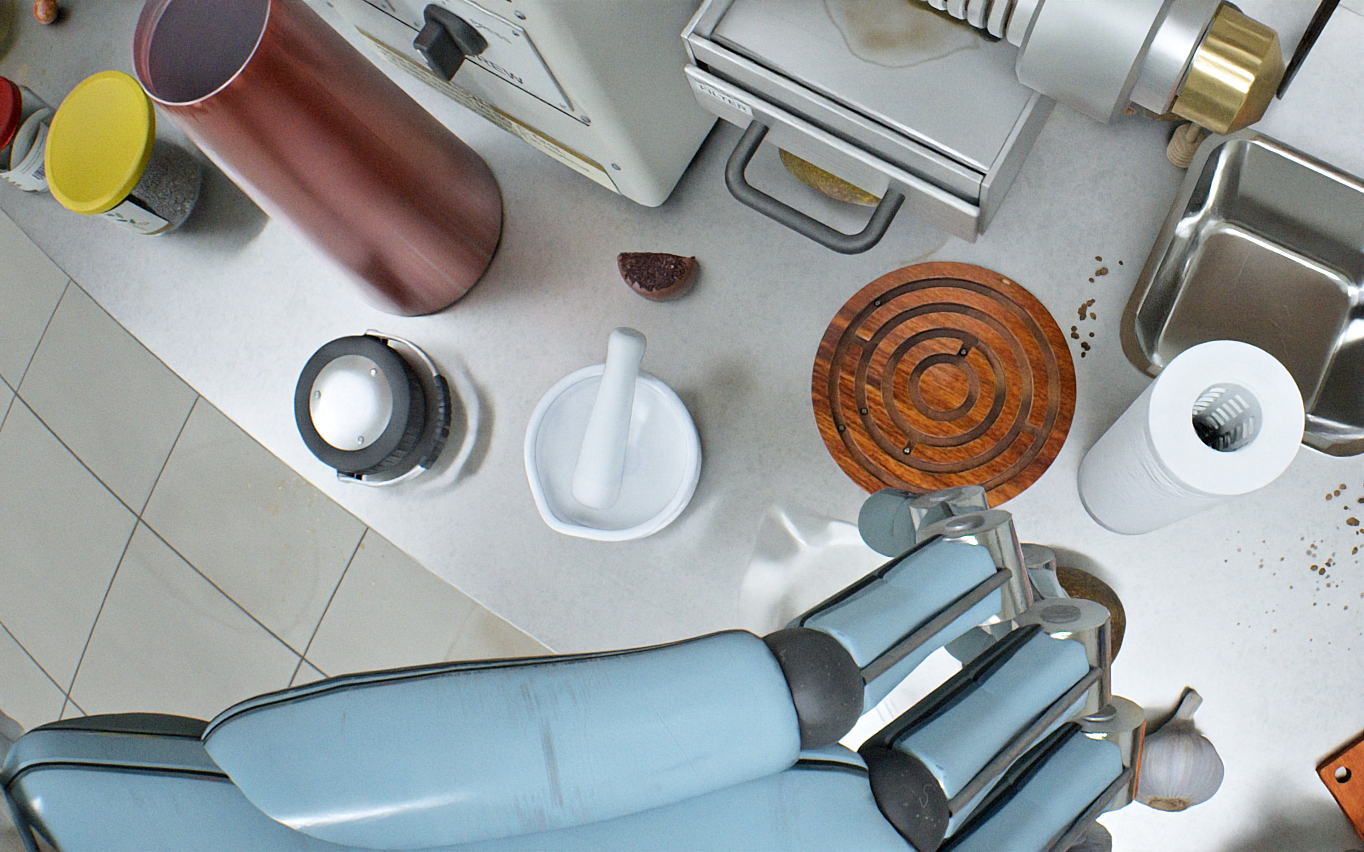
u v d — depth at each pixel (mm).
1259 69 475
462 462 680
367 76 562
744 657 141
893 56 554
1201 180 700
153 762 101
